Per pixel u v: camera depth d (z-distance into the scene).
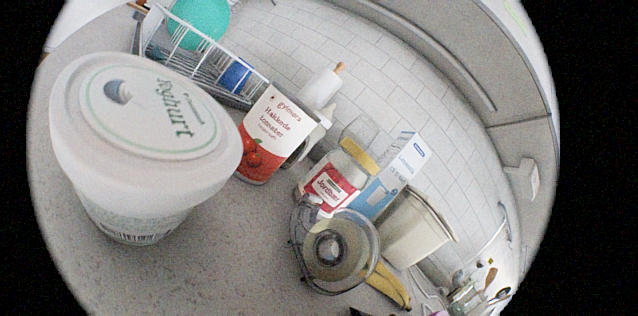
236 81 0.342
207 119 0.071
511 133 0.142
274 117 0.146
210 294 0.052
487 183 0.253
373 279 0.141
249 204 0.143
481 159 0.274
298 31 0.523
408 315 0.096
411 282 0.202
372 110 0.432
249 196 0.153
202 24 0.343
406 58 0.386
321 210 0.186
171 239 0.063
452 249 0.286
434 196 0.347
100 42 0.080
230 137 0.074
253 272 0.084
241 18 0.639
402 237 0.221
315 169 0.207
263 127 0.149
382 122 0.420
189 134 0.052
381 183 0.280
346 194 0.180
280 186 0.217
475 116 0.287
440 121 0.348
